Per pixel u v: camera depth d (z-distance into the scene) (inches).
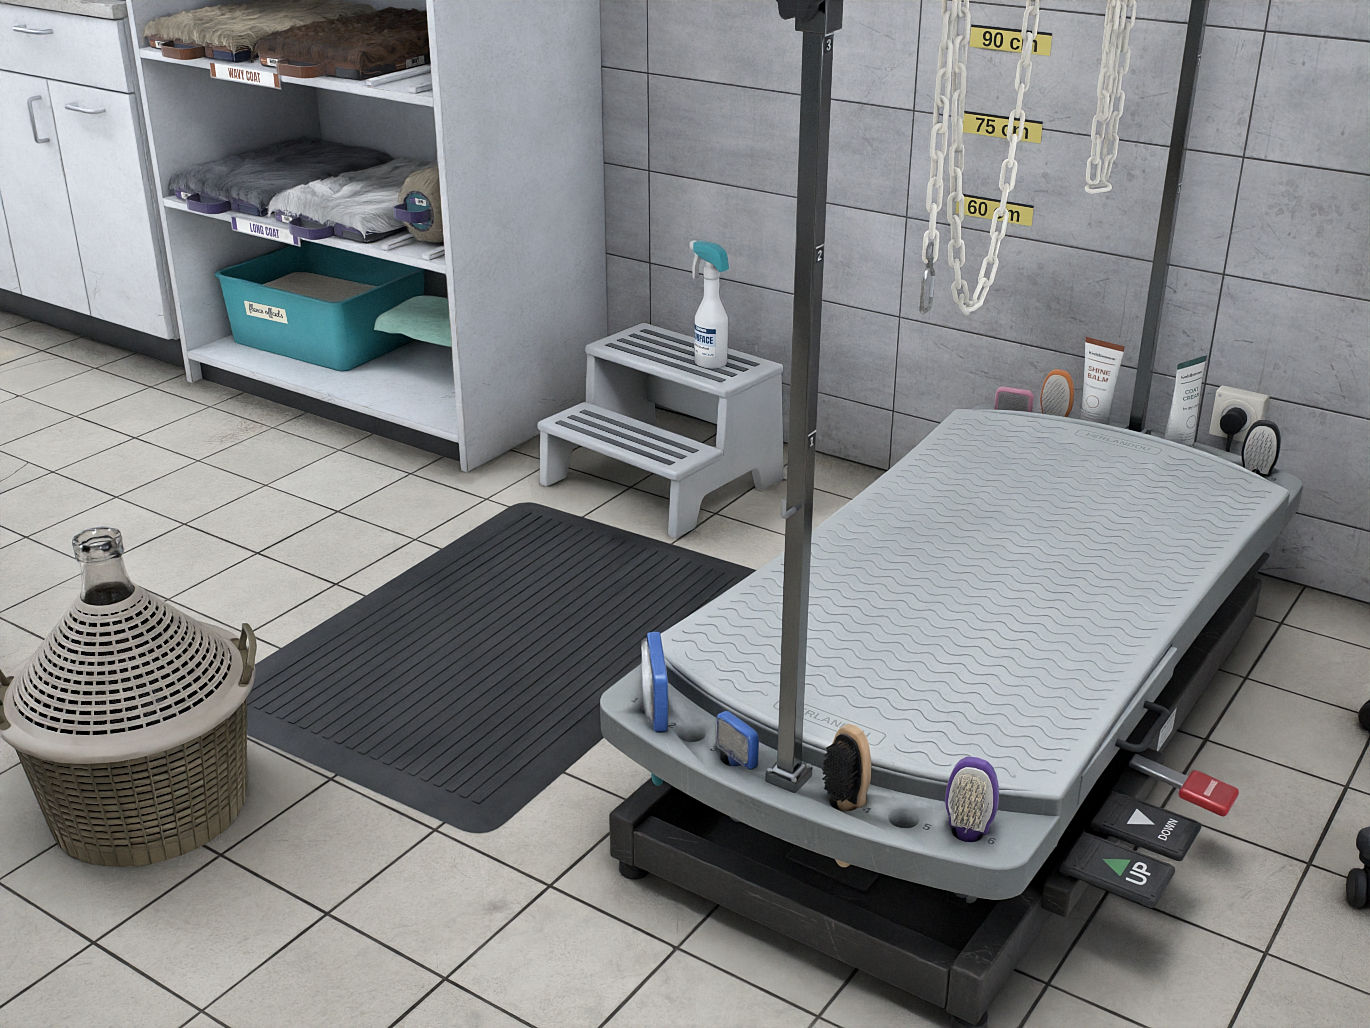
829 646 78.76
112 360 145.92
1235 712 94.04
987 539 89.19
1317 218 97.70
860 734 67.44
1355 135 94.55
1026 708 73.92
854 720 73.04
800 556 64.76
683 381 115.62
